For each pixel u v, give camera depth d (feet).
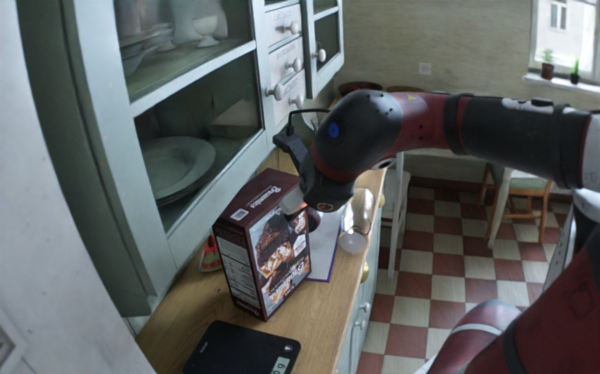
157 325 2.770
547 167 1.215
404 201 7.607
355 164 1.612
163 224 1.819
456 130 1.610
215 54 1.899
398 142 1.596
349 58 8.447
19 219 0.739
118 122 1.155
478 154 1.550
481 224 8.171
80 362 0.938
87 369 0.965
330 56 4.556
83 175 1.187
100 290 1.060
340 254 3.410
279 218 2.578
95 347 1.016
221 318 2.838
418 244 7.799
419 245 7.769
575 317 0.705
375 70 8.430
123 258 1.371
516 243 7.481
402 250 7.683
